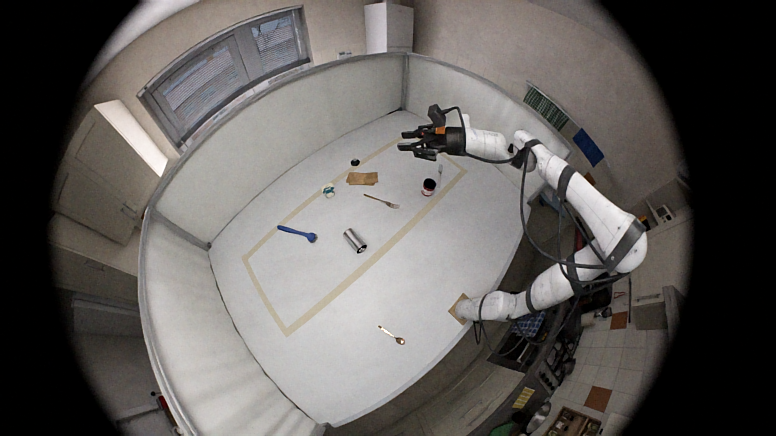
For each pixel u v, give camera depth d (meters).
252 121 0.607
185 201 0.528
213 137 0.485
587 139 0.294
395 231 0.828
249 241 0.831
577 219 0.803
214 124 0.426
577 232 0.730
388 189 0.926
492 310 0.384
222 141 0.543
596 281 0.076
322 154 1.062
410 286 0.724
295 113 0.756
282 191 0.954
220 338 0.460
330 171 0.994
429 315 0.667
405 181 0.945
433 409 0.818
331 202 0.905
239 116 0.528
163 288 0.276
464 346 1.286
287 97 0.642
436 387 1.117
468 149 0.328
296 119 0.792
